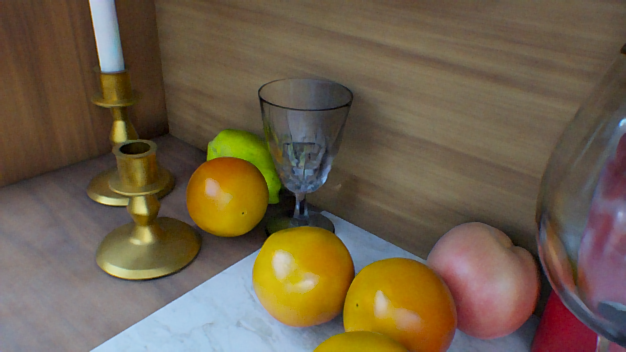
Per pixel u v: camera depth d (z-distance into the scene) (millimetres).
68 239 451
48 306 378
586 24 300
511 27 329
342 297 341
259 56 495
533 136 344
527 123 344
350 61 423
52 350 343
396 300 300
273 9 460
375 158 443
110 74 461
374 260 444
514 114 348
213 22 522
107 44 453
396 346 268
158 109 634
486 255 336
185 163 590
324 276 330
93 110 568
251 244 457
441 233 425
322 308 334
